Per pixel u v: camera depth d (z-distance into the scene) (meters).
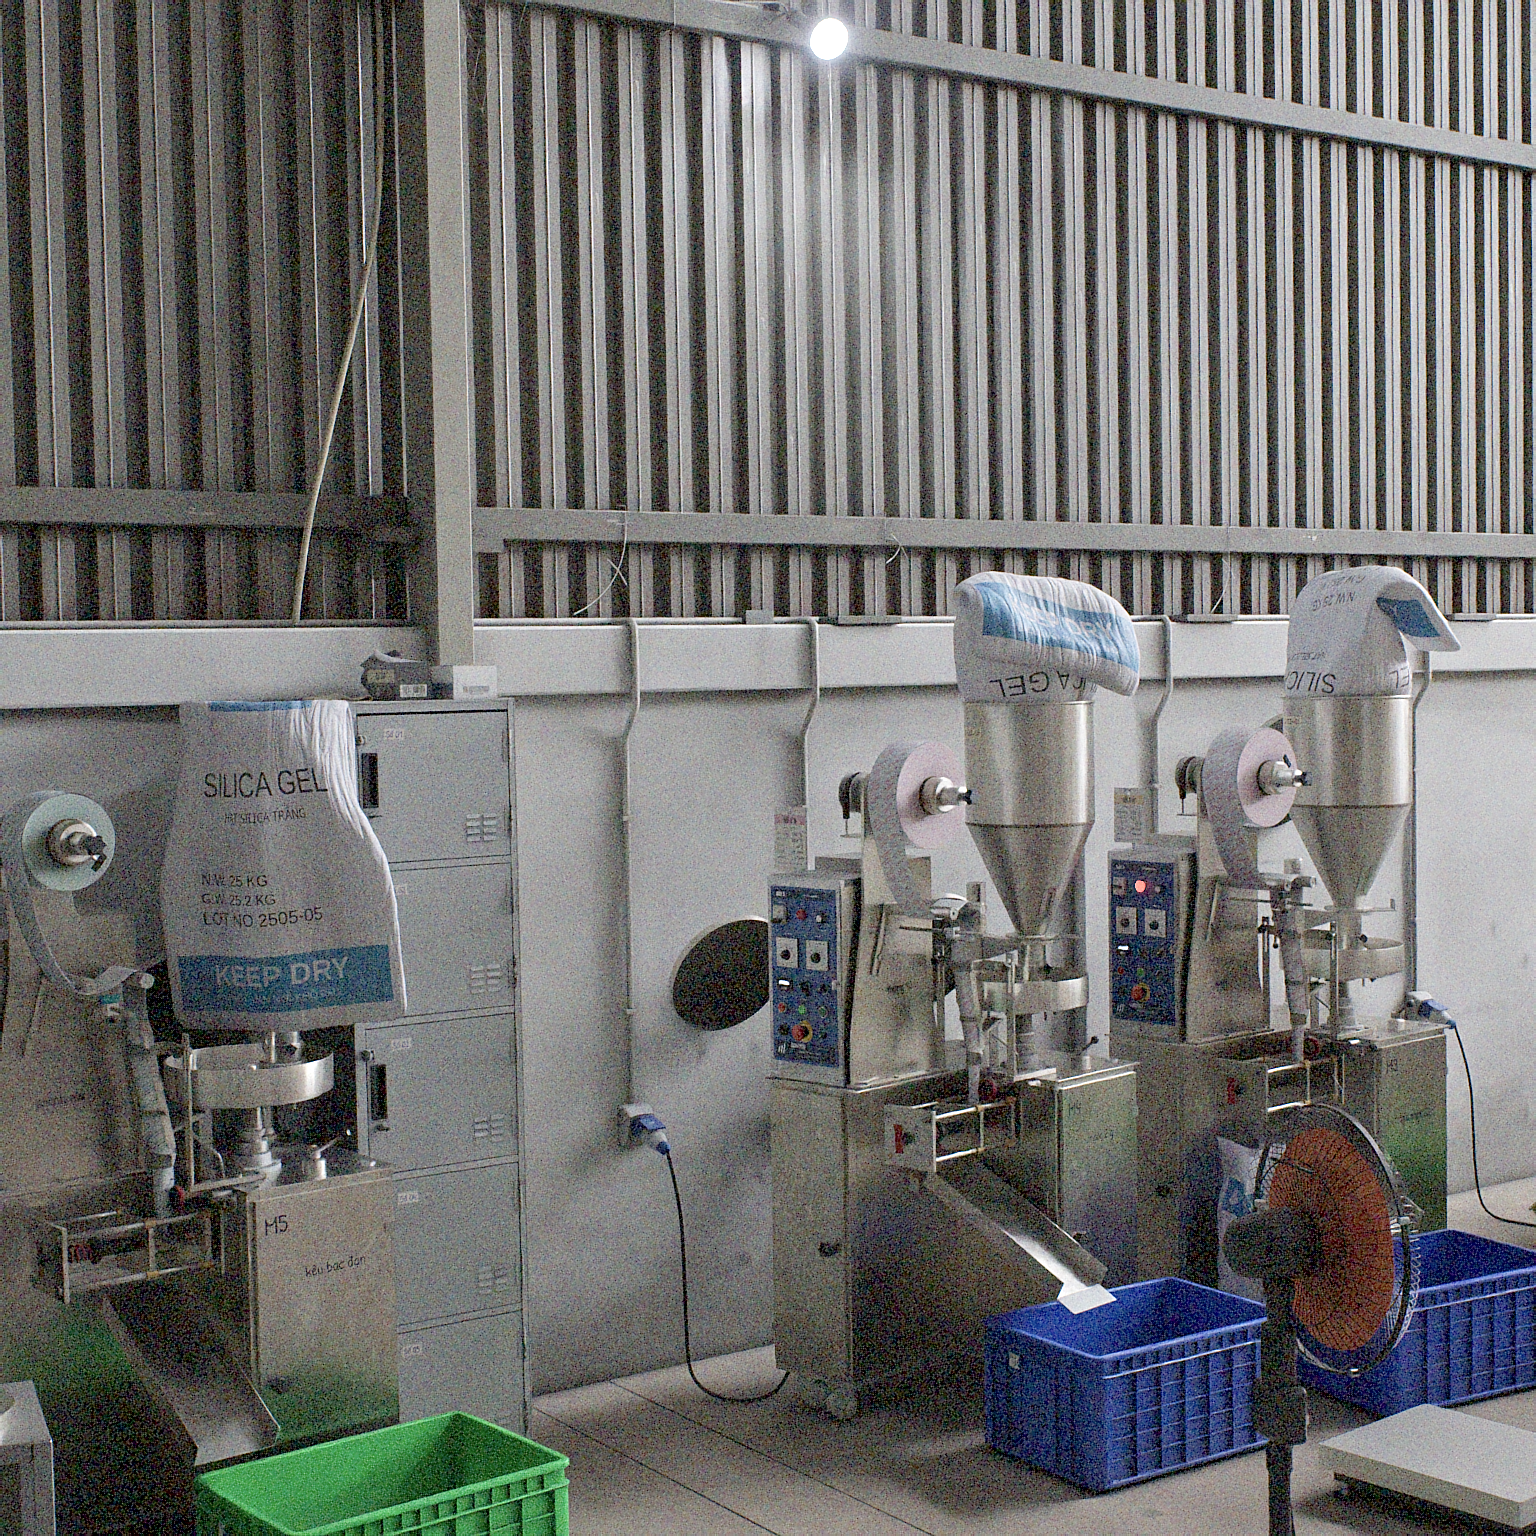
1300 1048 6.177
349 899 4.669
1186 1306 5.710
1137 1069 6.207
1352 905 6.360
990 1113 5.712
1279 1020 6.468
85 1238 4.701
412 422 5.621
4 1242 4.594
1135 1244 5.846
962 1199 5.579
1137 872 6.192
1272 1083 6.083
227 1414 4.500
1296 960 6.140
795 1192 5.677
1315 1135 4.296
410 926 5.092
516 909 5.239
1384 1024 6.363
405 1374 5.116
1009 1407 5.373
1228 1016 6.201
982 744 5.773
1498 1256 6.039
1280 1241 4.161
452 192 5.547
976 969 5.625
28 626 5.149
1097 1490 5.127
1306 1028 6.293
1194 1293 5.685
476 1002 5.189
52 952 4.630
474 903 5.179
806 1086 5.654
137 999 4.583
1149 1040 6.177
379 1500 4.704
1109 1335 5.652
